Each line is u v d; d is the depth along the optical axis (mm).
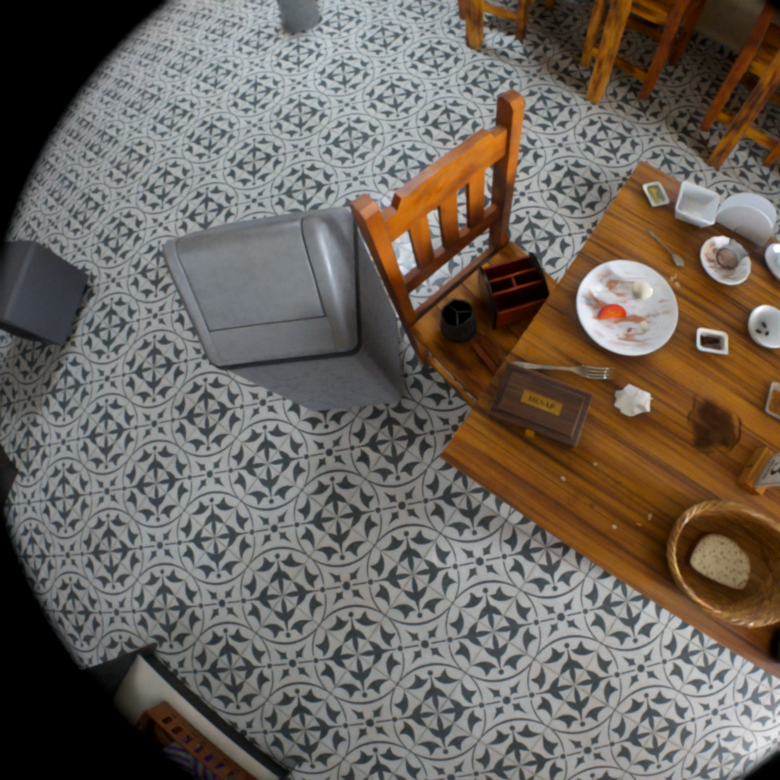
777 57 1234
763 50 1431
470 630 1360
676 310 797
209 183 1823
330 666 1333
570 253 1697
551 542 1426
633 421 768
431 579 1402
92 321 1663
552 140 1843
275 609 1380
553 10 2084
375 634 1359
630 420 768
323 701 1303
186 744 1070
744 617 628
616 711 1282
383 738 1272
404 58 1994
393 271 888
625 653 1330
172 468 1504
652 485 739
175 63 2062
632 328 800
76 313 1675
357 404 1499
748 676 1293
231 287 824
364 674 1326
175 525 1451
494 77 1948
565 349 804
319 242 791
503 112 776
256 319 868
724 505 659
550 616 1366
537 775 1234
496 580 1398
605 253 854
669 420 767
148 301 1679
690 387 782
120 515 1460
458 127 1868
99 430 1543
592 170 1799
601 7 1640
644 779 1215
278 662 1335
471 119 1879
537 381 730
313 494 1477
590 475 745
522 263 1115
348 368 1073
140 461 1511
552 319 819
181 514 1461
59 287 1520
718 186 1777
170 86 2010
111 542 1434
